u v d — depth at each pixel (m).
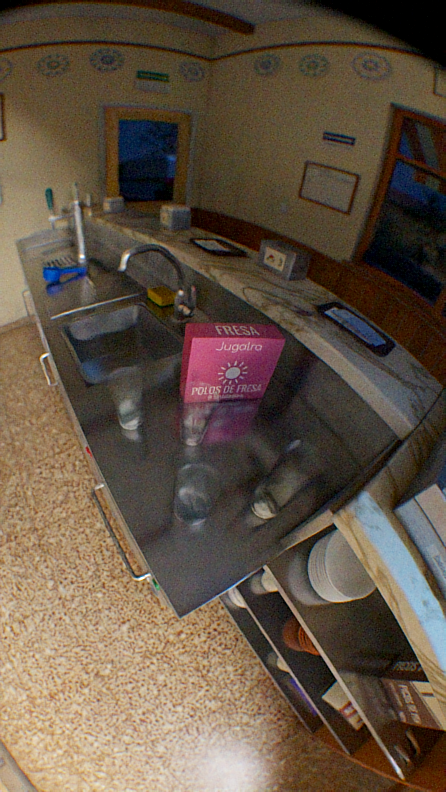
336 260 1.329
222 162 1.510
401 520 0.233
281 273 0.594
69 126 0.965
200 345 0.460
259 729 0.733
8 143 0.869
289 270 0.568
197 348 0.464
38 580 1.114
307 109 0.614
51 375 1.886
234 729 0.743
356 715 0.430
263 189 1.422
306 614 0.449
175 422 0.556
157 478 0.484
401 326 1.155
